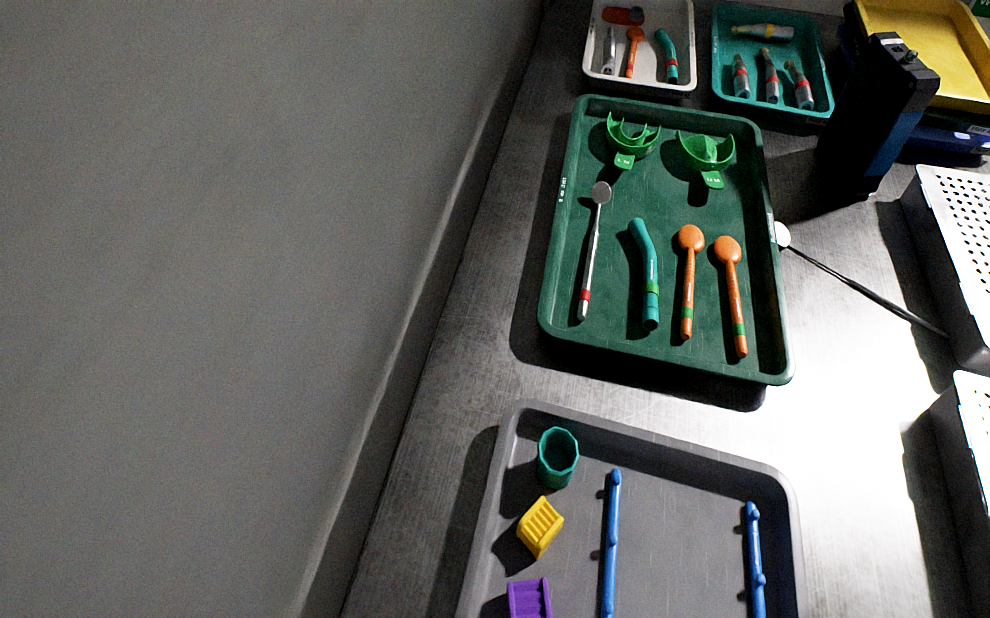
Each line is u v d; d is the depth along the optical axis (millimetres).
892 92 535
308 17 294
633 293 524
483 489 418
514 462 427
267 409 315
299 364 345
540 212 593
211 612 290
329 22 316
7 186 156
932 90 513
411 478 423
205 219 240
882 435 444
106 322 198
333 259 369
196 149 229
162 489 240
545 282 508
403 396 574
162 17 201
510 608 349
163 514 243
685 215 586
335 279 376
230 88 243
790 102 707
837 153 620
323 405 388
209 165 238
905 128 543
